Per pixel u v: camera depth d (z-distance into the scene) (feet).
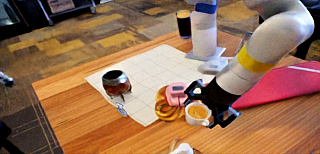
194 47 3.154
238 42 3.461
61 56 8.876
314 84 2.366
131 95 2.729
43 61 8.716
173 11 11.432
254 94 2.363
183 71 3.007
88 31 10.633
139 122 2.352
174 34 3.957
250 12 10.158
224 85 1.625
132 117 2.424
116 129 2.315
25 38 10.872
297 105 2.286
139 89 2.806
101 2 14.254
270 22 1.248
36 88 3.102
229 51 3.281
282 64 2.874
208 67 1.673
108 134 2.274
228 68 1.593
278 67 2.833
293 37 1.206
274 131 2.065
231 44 3.437
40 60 8.814
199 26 2.864
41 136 5.527
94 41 9.643
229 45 3.420
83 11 13.216
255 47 1.370
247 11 10.292
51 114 2.625
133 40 9.265
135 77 3.028
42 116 6.122
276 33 1.228
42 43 10.137
